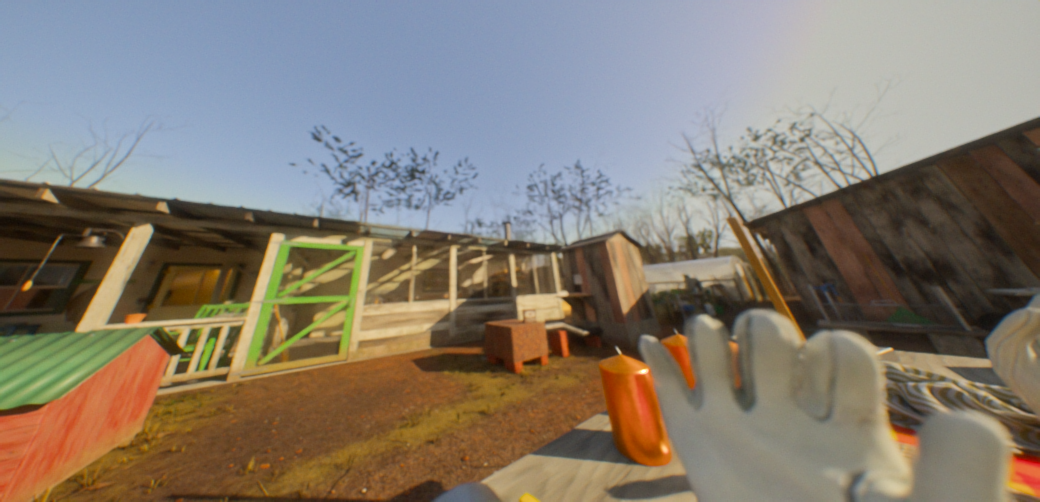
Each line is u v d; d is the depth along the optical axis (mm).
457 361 2720
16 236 3284
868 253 3698
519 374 2208
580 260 3791
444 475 1017
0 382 920
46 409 918
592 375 2105
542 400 1667
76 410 1024
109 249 4088
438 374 2302
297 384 2187
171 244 4286
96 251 4006
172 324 2269
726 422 145
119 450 1290
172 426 1522
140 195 2221
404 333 3375
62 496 983
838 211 3986
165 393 2106
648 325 3347
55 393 923
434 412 1562
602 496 238
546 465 283
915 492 105
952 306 1923
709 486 141
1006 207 2955
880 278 3531
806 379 137
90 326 2011
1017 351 225
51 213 2096
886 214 3620
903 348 2508
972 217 3110
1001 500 91
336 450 1213
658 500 231
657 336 3389
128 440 1336
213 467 1124
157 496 966
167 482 1040
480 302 4237
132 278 4125
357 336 3040
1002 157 3014
